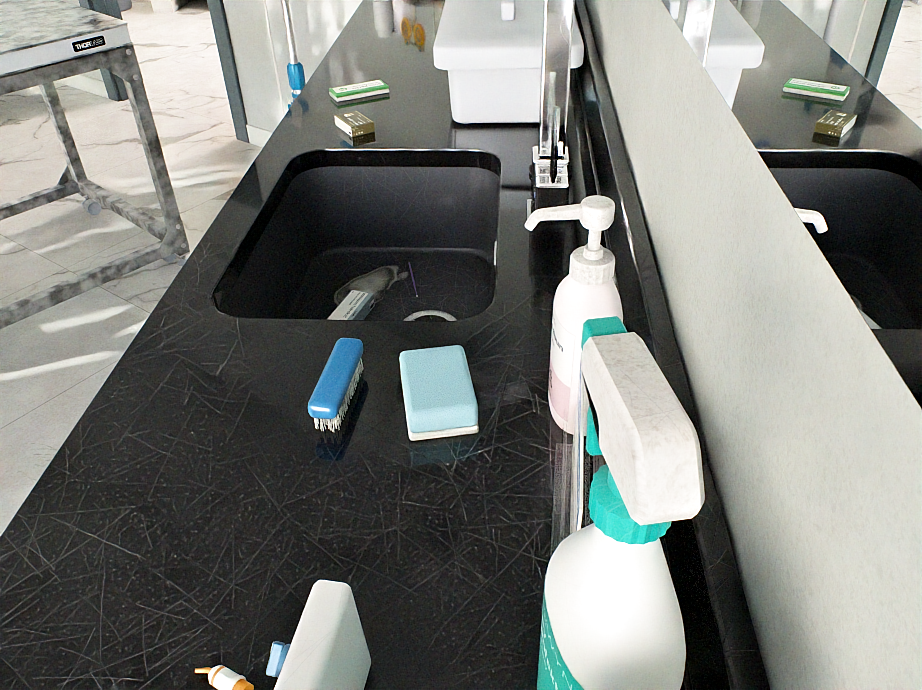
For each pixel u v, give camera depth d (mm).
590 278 570
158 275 2547
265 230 1008
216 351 748
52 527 577
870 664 283
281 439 647
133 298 2438
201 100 3907
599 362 303
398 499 591
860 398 295
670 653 328
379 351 742
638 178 827
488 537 560
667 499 266
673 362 582
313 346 751
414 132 1186
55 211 2943
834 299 320
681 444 266
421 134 1179
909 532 257
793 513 362
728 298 476
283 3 2356
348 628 433
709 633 421
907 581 258
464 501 588
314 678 391
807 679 341
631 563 318
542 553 547
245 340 762
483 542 556
